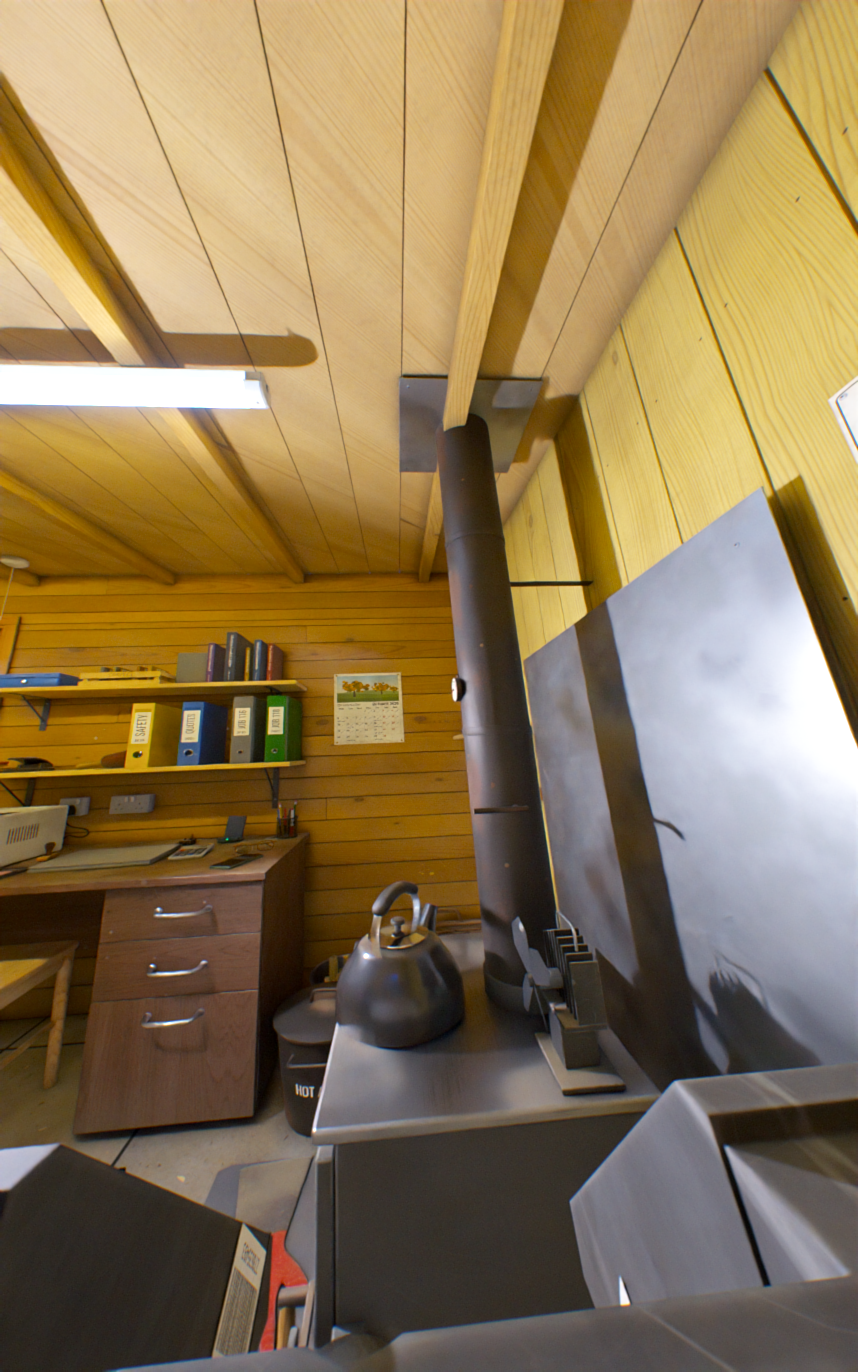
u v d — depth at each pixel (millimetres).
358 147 515
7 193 506
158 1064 1026
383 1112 460
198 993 1078
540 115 492
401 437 1024
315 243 618
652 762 672
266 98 471
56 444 1044
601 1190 60
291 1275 703
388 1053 549
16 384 752
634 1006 763
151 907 1123
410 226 600
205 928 1117
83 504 1335
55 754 1742
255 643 1750
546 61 417
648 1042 723
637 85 471
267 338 771
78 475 1178
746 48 447
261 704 1698
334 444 1079
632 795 735
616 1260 57
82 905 1452
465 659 808
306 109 481
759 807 475
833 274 402
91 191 549
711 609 532
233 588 2013
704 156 534
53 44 429
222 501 1345
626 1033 796
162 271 649
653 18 425
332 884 1662
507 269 663
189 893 1139
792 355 445
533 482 1249
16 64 441
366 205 574
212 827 1696
